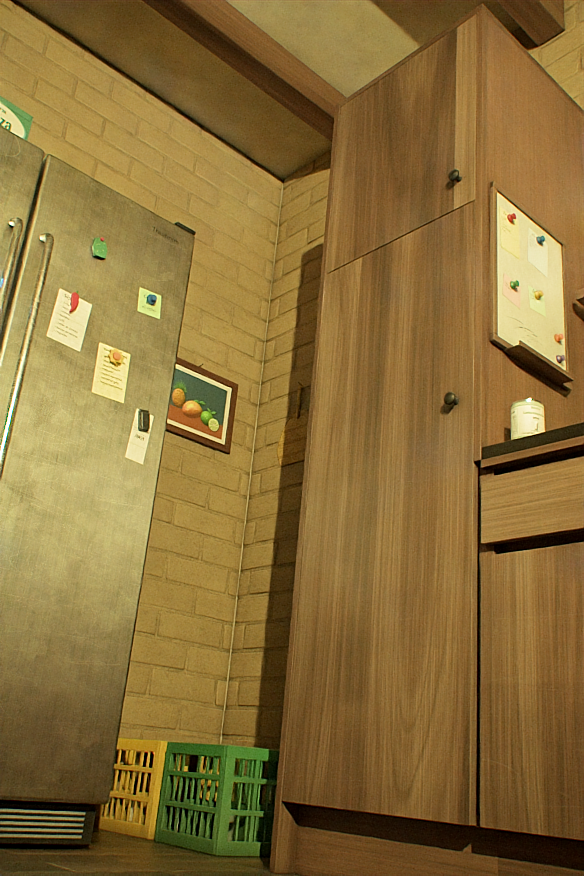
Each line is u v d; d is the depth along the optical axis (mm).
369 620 1945
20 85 3182
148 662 3017
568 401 2192
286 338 3666
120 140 3459
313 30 3272
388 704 1828
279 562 3229
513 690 1616
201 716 3122
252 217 3905
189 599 3199
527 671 1607
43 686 2001
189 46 3397
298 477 3307
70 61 3371
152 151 3566
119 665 2150
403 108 2478
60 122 3273
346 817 1891
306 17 3219
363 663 1917
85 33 3380
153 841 2391
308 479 2267
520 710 1592
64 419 2196
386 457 2072
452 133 2276
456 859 1660
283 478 3374
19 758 1926
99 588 2159
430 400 2022
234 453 3512
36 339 2191
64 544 2119
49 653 2029
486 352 1966
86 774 2027
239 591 3355
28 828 1944
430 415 2007
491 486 1808
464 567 1793
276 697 3010
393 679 1839
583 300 2281
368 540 2028
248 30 3226
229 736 3133
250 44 3216
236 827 2219
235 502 3458
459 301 2055
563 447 1705
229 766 2245
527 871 1547
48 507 2111
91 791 2026
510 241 2146
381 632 1907
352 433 2193
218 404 3497
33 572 2046
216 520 3370
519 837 1578
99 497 2217
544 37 3020
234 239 3794
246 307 3749
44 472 2124
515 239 2167
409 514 1957
